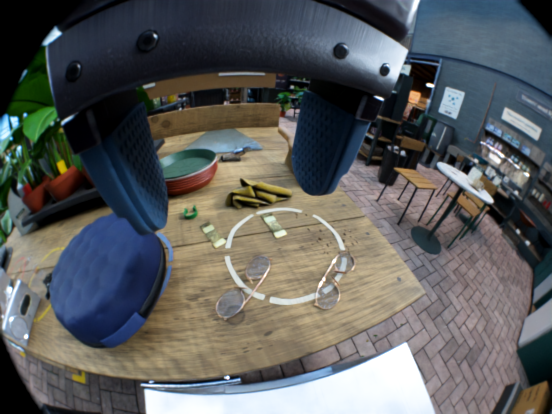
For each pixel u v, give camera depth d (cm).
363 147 301.5
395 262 26.0
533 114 97.4
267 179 39.6
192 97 233.3
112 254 11.4
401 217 160.6
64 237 17.4
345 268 24.3
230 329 16.4
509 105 145.4
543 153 106.6
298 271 23.1
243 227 27.7
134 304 11.0
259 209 31.4
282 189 32.9
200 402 18.1
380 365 26.6
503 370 50.1
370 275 23.8
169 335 14.2
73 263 9.0
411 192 230.9
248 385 53.6
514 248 175.7
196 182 31.6
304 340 16.6
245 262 23.0
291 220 30.3
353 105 5.5
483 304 100.1
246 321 17.4
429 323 91.7
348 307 20.0
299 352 15.6
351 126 6.0
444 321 92.1
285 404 20.7
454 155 303.7
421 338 84.3
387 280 23.3
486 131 223.1
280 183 38.9
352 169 252.6
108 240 12.4
